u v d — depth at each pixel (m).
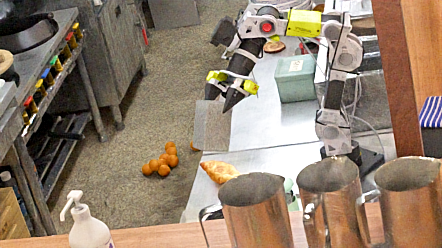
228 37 2.380
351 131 2.731
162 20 5.826
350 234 1.798
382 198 1.741
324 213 1.776
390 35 1.726
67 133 4.500
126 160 4.585
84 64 4.624
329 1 3.133
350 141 2.517
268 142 2.793
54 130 5.017
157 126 4.809
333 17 2.372
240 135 2.862
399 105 1.788
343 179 1.868
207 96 2.423
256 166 2.696
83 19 4.565
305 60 2.991
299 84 2.930
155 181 4.365
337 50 2.358
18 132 3.580
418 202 1.712
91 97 4.684
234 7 5.908
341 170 1.860
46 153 4.484
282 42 3.328
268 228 1.799
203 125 2.356
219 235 1.998
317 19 2.350
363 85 2.659
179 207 4.140
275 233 1.811
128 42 4.947
